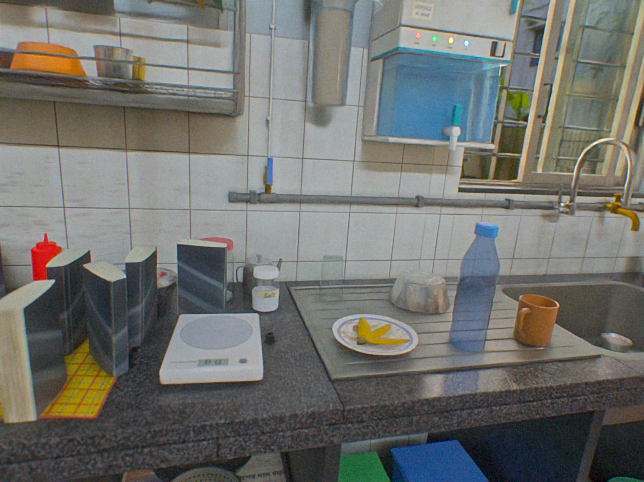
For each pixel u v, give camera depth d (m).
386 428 0.703
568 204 1.311
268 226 1.172
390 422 0.701
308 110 1.116
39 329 0.602
